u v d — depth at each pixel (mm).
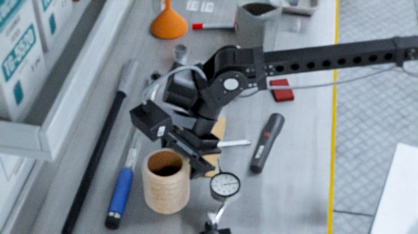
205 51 1576
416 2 3355
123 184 1216
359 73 2899
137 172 1279
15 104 692
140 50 1576
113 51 1572
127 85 1444
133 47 1585
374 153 2527
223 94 1075
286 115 1409
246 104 1434
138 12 1699
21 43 682
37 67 733
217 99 1083
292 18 1689
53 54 790
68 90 695
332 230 2246
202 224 1186
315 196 1239
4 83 658
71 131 1338
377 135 2603
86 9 865
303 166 1297
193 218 1196
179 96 1101
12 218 1090
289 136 1361
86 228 1175
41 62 742
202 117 1128
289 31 1644
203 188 1251
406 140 2584
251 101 1442
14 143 664
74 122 1351
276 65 1062
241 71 1053
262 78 1057
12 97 682
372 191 2381
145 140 1346
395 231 1389
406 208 1437
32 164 1184
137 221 1189
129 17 1682
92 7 868
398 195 1465
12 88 678
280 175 1278
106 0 882
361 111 2709
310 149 1333
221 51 1086
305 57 1054
